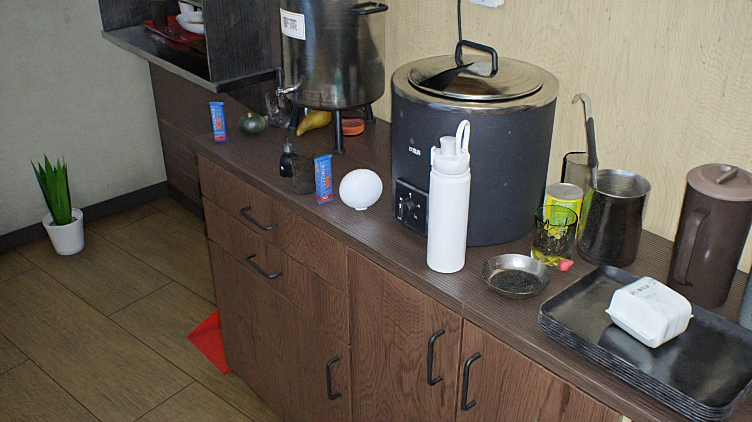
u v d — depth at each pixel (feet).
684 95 4.364
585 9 4.694
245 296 6.602
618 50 4.610
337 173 5.705
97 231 10.690
